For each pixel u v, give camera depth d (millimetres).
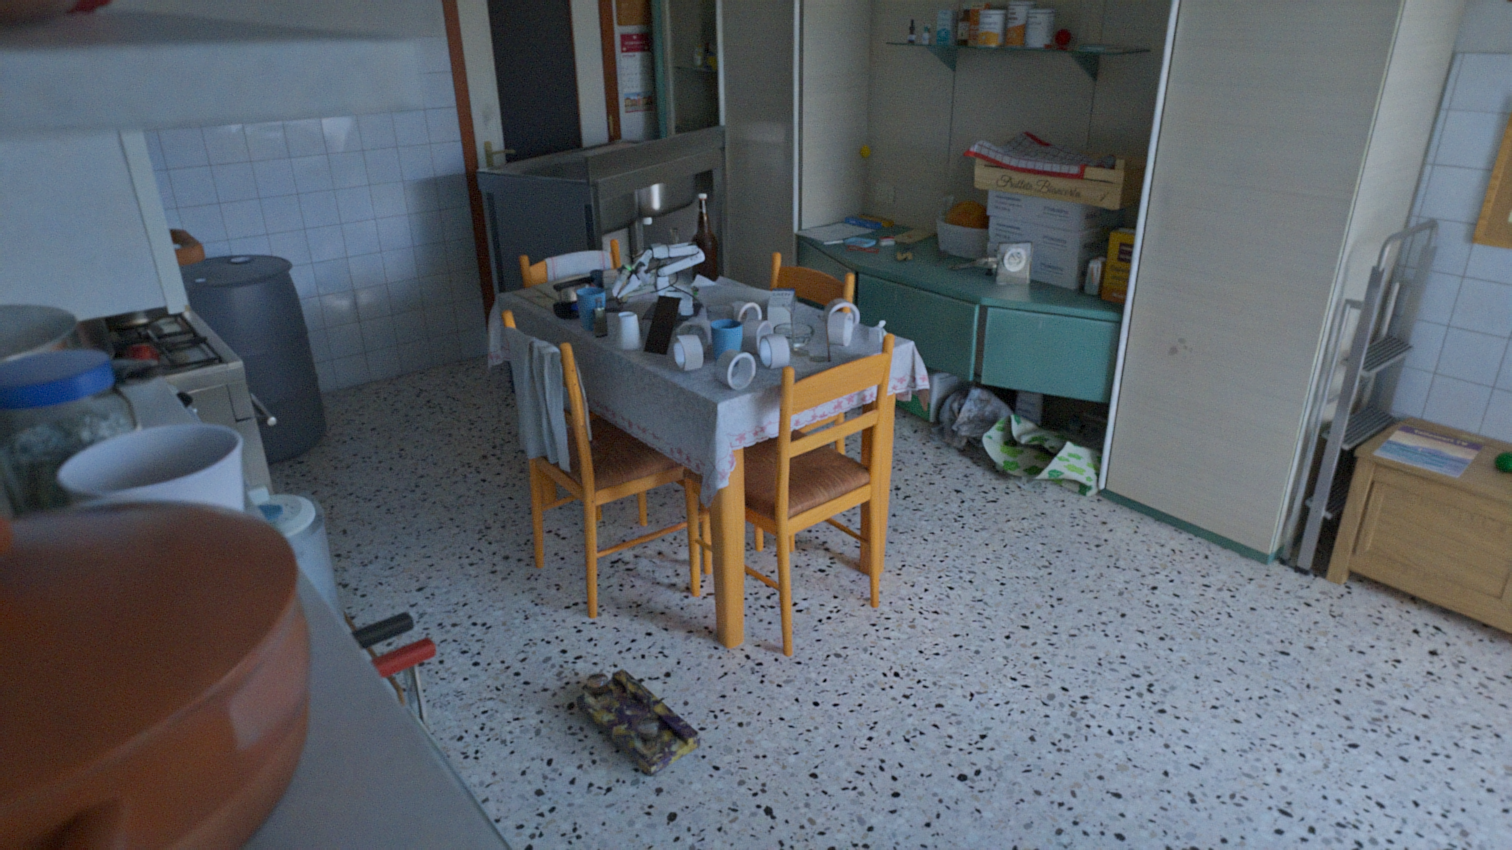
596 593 2857
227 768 372
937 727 2448
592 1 4750
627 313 2754
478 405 4357
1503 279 2785
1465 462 2758
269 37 282
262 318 3625
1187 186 2976
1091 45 3348
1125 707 2511
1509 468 2677
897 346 2743
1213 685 2587
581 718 2490
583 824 2177
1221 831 2148
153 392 860
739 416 2430
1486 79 2696
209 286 3497
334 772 443
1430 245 2864
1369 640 2760
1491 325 2836
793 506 2590
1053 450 3594
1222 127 2851
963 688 2582
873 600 2905
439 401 4403
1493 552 2670
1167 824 2165
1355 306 2750
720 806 2220
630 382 2690
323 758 451
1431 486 2743
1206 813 2194
